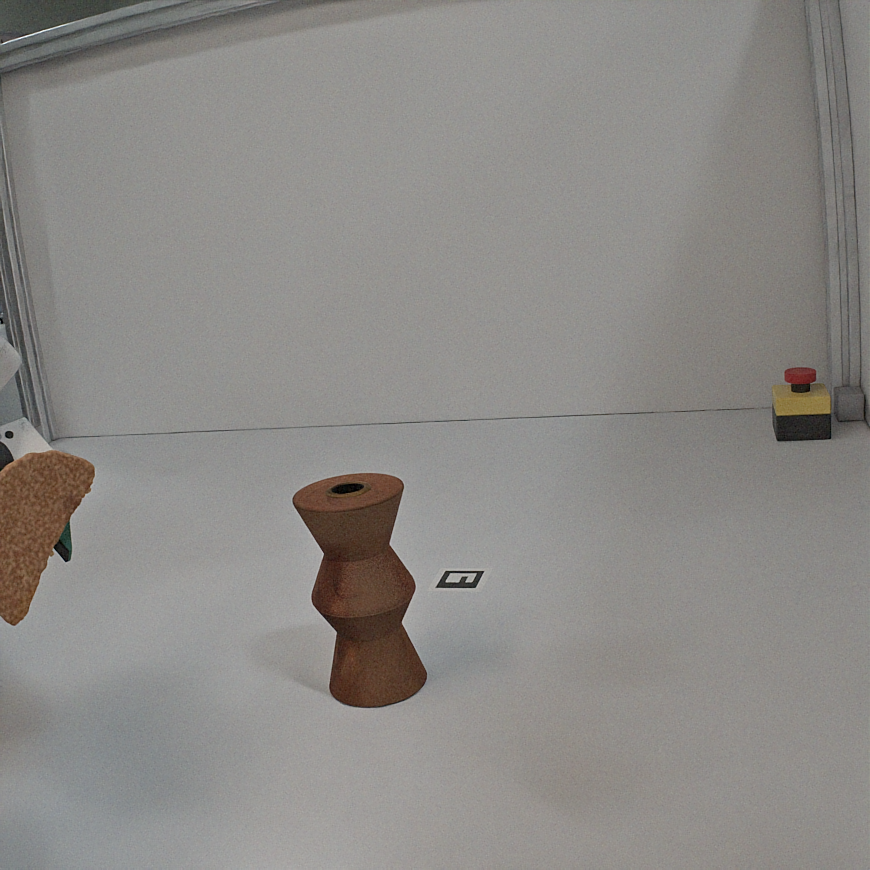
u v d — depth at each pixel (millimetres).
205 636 800
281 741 633
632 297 1276
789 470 1030
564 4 1182
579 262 1279
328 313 1386
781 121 1160
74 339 1504
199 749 629
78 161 1411
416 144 1284
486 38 1219
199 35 1307
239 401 1462
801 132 1158
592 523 955
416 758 600
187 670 743
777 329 1241
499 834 517
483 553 914
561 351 1321
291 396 1438
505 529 966
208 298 1425
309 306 1390
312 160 1324
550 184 1258
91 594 908
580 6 1178
